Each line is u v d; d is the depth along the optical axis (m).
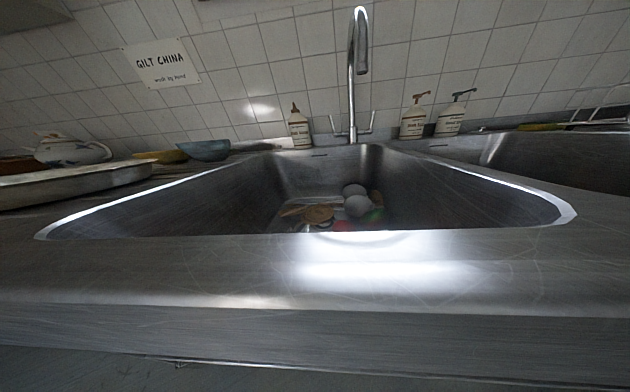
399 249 0.063
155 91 0.524
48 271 0.068
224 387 0.460
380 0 0.380
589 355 0.085
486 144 0.477
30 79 0.522
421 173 0.232
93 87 0.527
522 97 0.482
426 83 0.473
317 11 0.396
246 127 0.581
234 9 0.405
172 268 0.064
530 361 0.104
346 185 0.590
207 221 0.262
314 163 0.547
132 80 0.508
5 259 0.081
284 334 0.093
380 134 0.555
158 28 0.430
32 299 0.058
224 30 0.426
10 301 0.059
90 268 0.068
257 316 0.054
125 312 0.060
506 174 0.131
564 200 0.086
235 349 0.141
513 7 0.375
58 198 0.191
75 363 0.546
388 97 0.500
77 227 0.131
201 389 0.461
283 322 0.056
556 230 0.065
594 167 0.304
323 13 0.397
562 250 0.056
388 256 0.060
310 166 0.555
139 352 0.202
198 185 0.256
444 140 0.479
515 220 0.112
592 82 0.451
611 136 0.284
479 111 0.510
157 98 0.537
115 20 0.425
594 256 0.052
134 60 0.471
